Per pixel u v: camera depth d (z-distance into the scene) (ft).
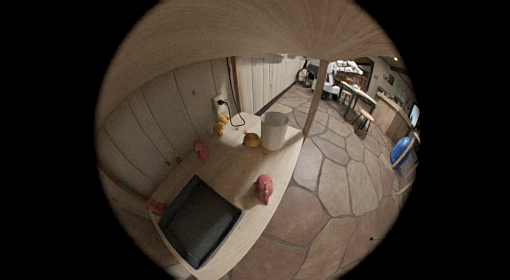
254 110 3.397
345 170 1.902
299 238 0.974
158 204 0.608
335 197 1.449
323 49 0.378
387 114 2.389
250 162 1.379
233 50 0.798
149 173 0.811
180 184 1.030
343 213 1.075
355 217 0.833
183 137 1.400
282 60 3.980
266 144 1.479
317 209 1.368
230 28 0.210
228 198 0.982
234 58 1.519
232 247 0.515
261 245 0.955
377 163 1.628
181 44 0.203
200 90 1.400
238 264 0.579
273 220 1.352
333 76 4.652
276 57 3.189
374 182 1.210
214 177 1.186
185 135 1.430
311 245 0.774
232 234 0.645
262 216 0.823
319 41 0.260
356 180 1.565
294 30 0.217
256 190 0.943
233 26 0.196
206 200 0.920
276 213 1.458
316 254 0.552
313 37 0.237
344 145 2.590
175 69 0.835
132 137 0.514
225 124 2.000
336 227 0.890
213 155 1.470
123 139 0.360
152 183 0.850
